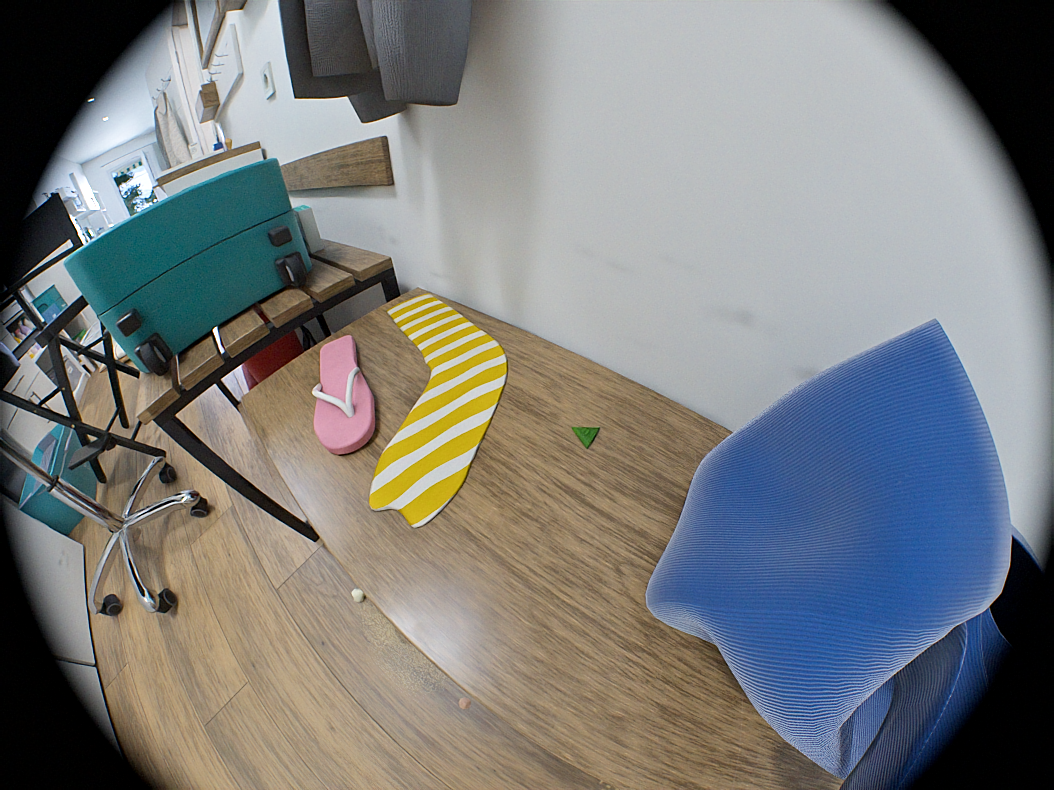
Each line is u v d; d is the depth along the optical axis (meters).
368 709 0.385
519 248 0.348
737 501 0.178
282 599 0.502
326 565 0.575
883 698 0.070
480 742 0.369
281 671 0.396
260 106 0.438
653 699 0.145
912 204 0.095
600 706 0.145
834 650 0.065
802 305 0.198
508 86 0.214
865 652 0.056
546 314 0.392
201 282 0.272
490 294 0.430
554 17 0.146
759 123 0.136
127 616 0.331
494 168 0.291
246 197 0.270
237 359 0.328
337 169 0.423
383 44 0.122
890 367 0.097
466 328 0.408
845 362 0.127
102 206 1.812
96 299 0.153
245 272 0.323
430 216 0.396
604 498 0.252
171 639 0.351
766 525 0.147
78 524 0.419
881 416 0.094
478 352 0.372
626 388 0.344
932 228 0.092
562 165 0.250
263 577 0.525
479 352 0.372
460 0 0.122
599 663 0.165
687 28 0.112
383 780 0.291
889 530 0.071
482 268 0.406
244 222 0.286
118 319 0.180
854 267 0.151
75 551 0.332
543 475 0.267
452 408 0.310
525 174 0.277
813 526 0.116
